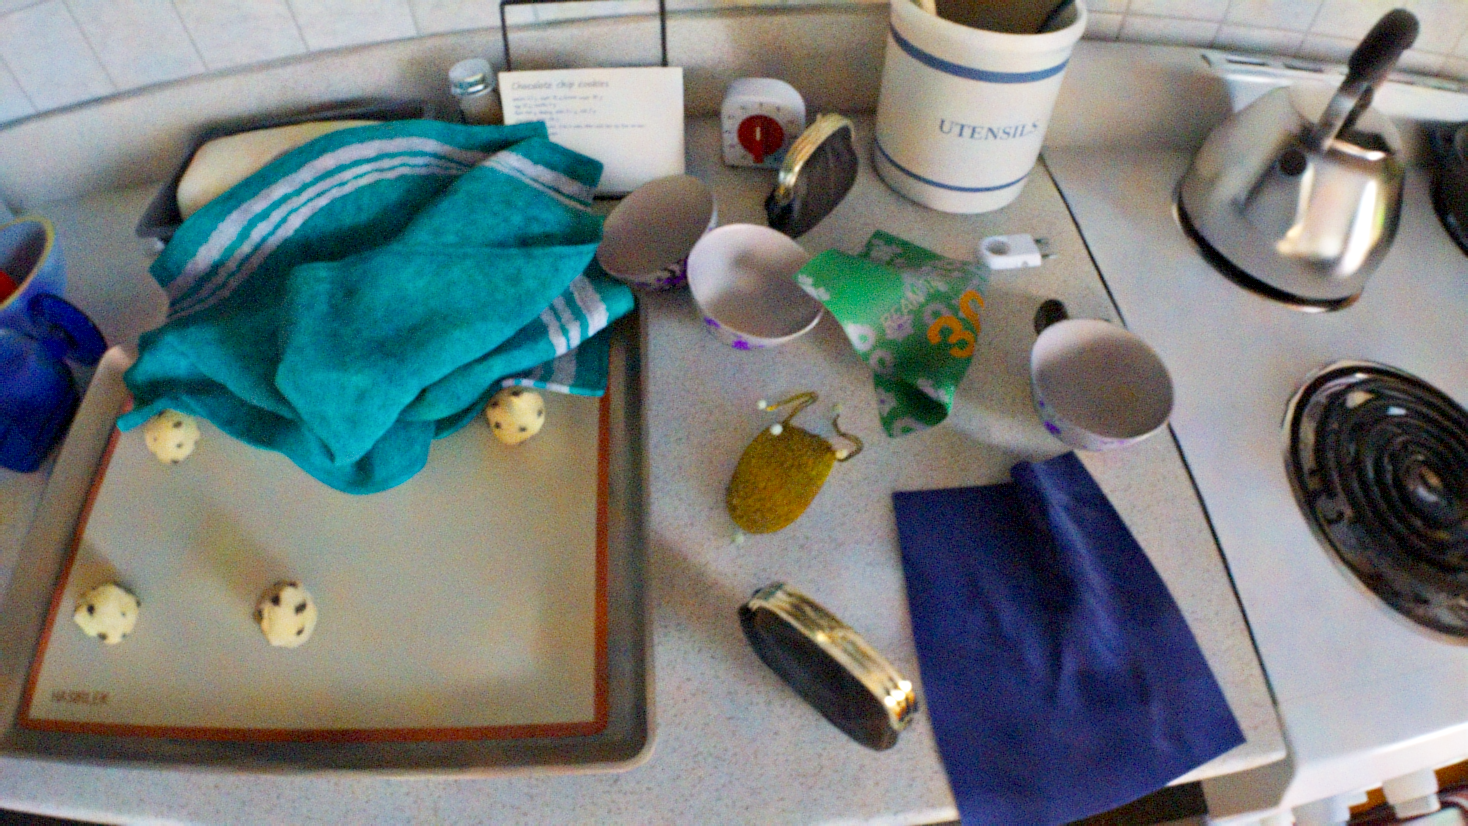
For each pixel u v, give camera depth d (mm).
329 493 462
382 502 458
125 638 403
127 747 368
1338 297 535
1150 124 647
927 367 496
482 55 616
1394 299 558
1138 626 409
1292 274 526
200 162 538
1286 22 623
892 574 432
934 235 593
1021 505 454
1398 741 361
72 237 634
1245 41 644
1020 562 433
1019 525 447
